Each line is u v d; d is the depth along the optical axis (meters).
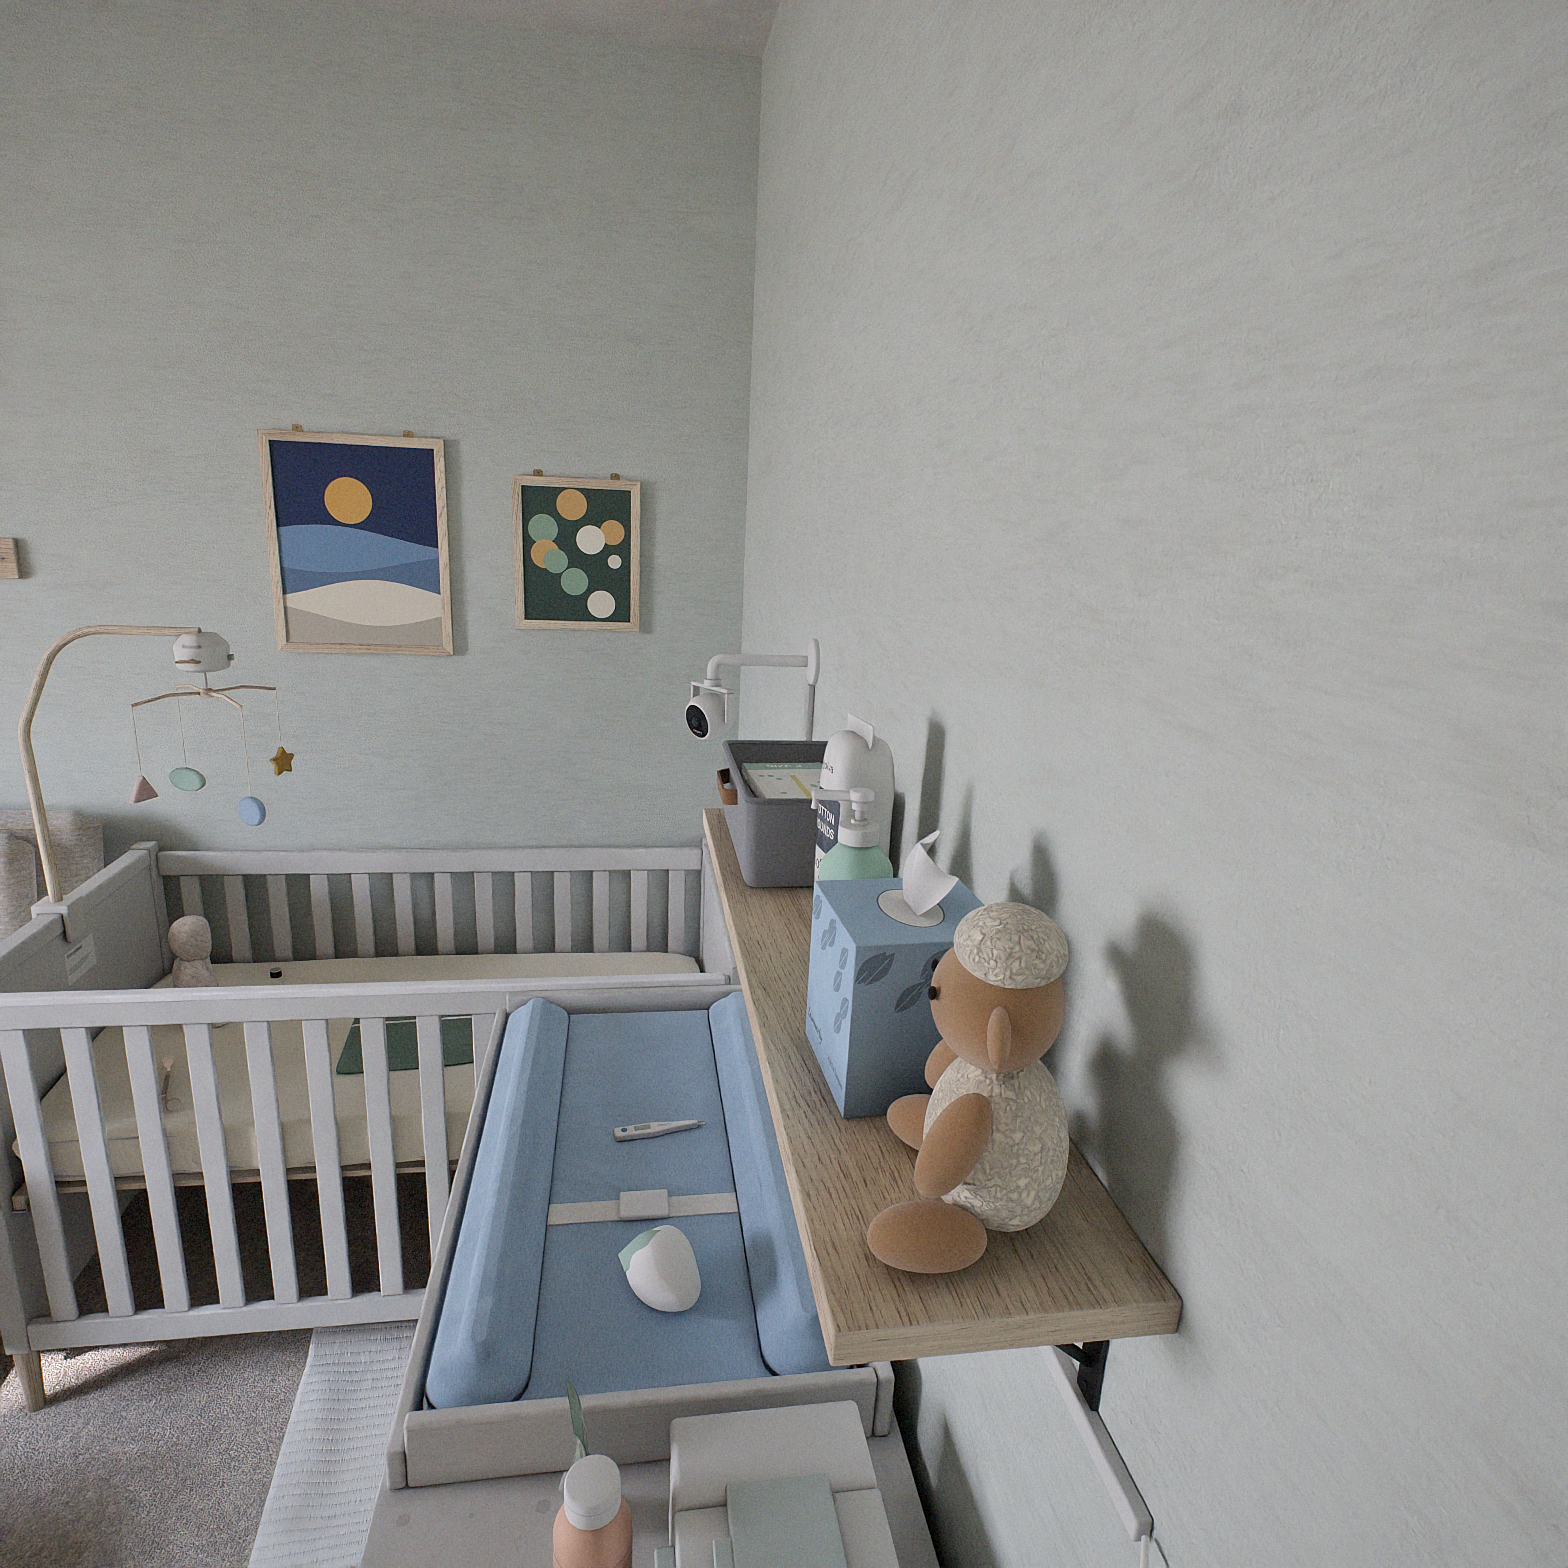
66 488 2.174
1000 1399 0.766
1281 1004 0.440
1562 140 0.309
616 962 2.546
